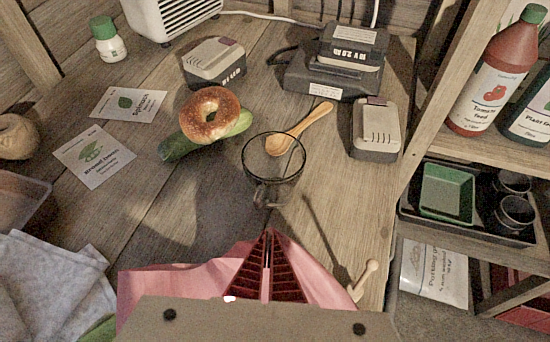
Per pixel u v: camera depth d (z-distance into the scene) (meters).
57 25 0.668
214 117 0.526
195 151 0.542
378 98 0.542
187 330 0.139
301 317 0.153
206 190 0.496
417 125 0.602
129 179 0.509
